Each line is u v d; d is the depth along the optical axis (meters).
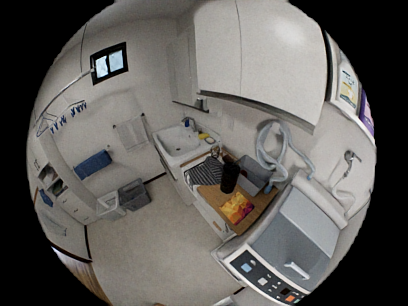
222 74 0.412
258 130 0.642
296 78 0.180
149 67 0.853
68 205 0.544
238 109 0.706
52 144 0.340
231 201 0.621
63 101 0.333
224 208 0.589
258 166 0.711
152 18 0.402
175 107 1.339
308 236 0.198
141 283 0.467
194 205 1.396
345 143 0.161
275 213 0.349
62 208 0.441
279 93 0.258
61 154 0.524
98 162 0.931
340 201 0.188
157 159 1.601
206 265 0.769
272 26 0.106
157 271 0.666
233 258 0.242
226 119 0.856
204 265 0.770
